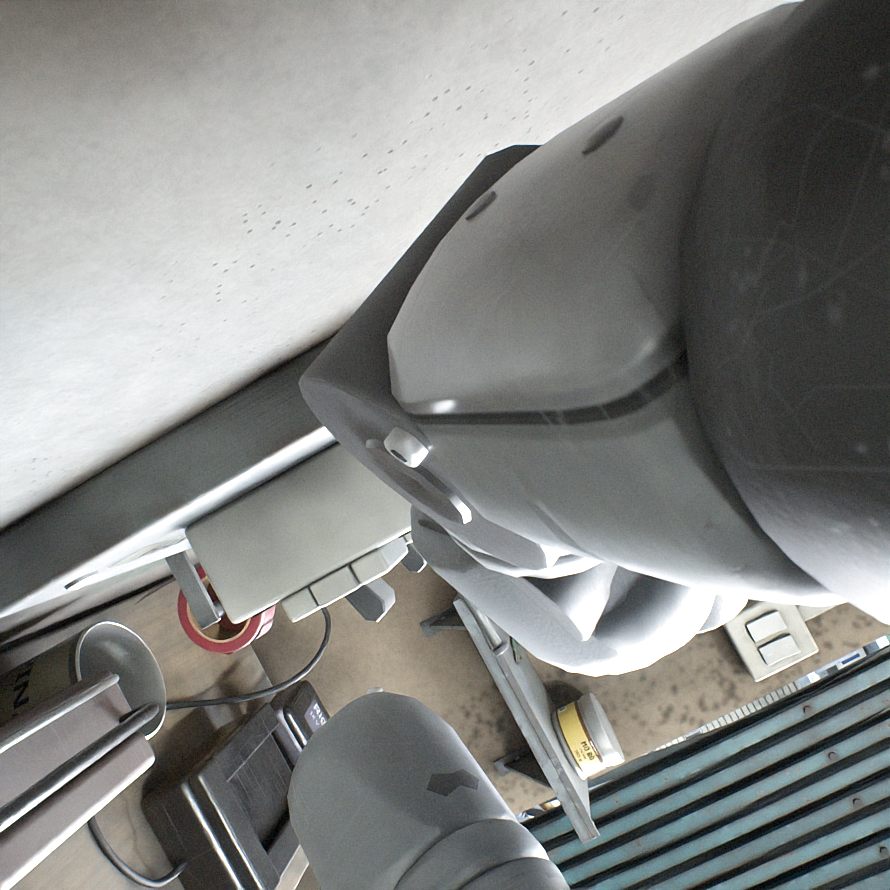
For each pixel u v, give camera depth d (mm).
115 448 186
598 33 107
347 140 99
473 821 94
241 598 233
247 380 190
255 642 962
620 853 988
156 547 242
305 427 189
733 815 996
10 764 338
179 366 151
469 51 93
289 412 190
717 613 86
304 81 81
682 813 1004
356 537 228
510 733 921
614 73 124
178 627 735
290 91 82
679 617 76
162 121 75
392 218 135
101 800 377
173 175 85
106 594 592
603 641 76
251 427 191
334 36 76
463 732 929
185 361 150
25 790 309
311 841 99
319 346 189
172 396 169
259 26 69
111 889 505
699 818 973
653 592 74
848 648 866
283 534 231
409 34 83
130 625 669
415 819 93
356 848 93
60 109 66
